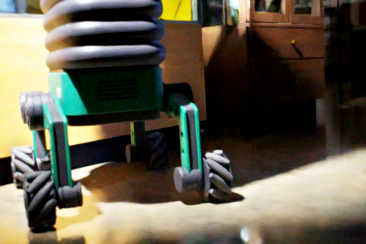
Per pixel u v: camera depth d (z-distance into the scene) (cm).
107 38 116.7
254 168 166.9
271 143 214.8
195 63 225.3
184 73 220.2
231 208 122.9
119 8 116.6
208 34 282.6
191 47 223.1
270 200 127.8
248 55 268.4
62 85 125.3
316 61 318.5
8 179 165.6
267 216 114.9
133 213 123.5
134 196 139.7
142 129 169.1
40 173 116.4
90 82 124.6
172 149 214.3
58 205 116.3
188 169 126.1
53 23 130.1
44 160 158.8
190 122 126.4
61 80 125.6
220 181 125.3
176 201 132.1
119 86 127.2
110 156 196.5
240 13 267.9
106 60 116.8
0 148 159.0
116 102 127.2
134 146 169.3
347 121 271.7
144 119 130.8
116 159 198.4
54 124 115.4
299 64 303.4
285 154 188.2
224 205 125.8
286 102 293.7
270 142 217.5
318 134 232.1
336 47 1043.0
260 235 102.7
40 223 113.9
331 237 99.2
